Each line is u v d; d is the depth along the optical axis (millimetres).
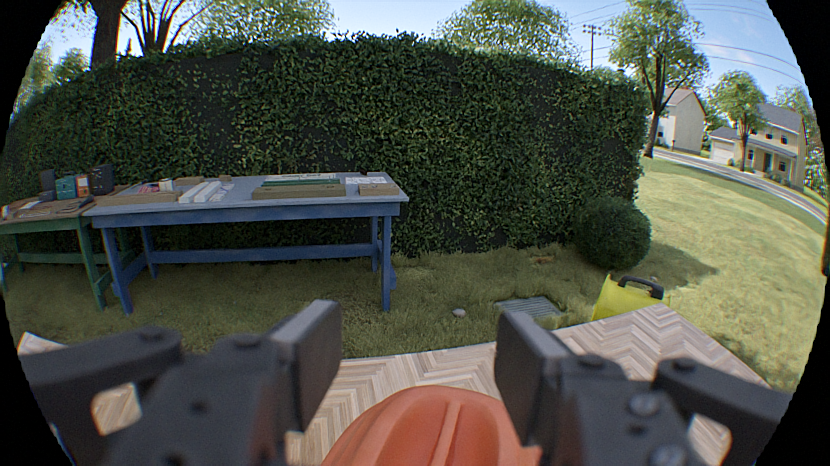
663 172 10093
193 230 2398
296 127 2361
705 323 1819
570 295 2315
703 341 667
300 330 70
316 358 74
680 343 677
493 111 2671
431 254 2821
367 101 2374
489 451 306
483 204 2914
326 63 2216
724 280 2444
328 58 2239
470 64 2492
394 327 1920
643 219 2395
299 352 63
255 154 2358
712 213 4931
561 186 3048
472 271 2666
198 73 2040
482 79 2572
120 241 2032
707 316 1908
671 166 12726
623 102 2898
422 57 2387
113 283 1645
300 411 64
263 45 2136
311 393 70
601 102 2836
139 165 2129
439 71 2479
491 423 333
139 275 2198
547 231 3165
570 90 2741
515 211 2933
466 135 2670
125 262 2012
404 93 2477
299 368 63
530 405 62
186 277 2278
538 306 2227
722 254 3016
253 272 2467
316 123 2399
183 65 2003
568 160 2982
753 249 3231
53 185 1636
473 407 358
